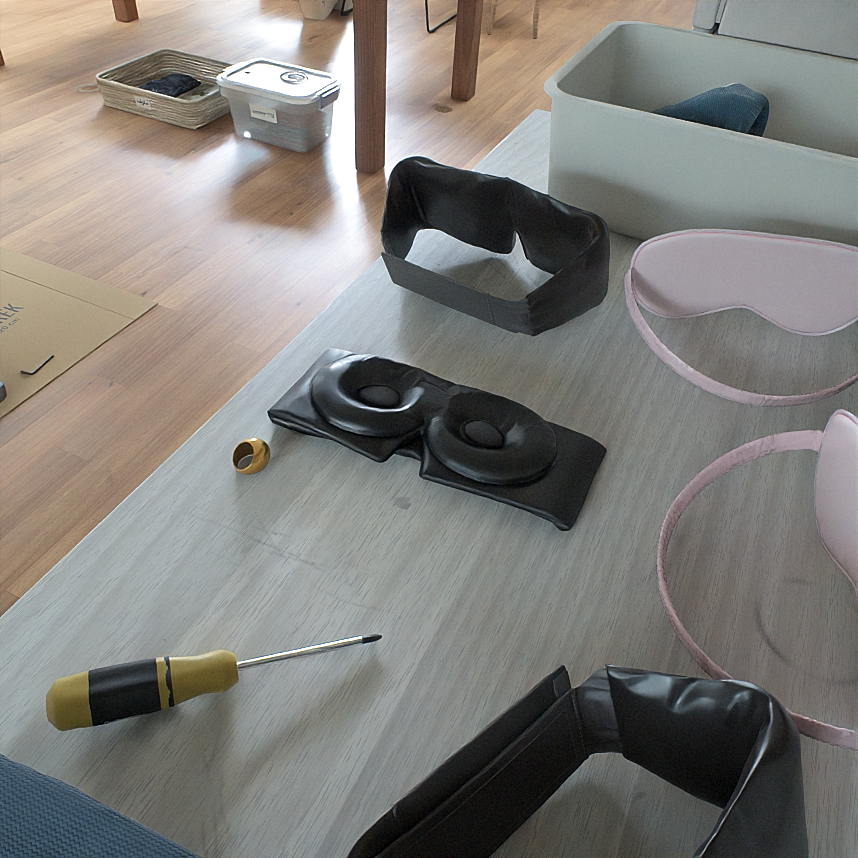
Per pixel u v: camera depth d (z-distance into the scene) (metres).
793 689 0.419
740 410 0.590
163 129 2.823
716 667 0.397
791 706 0.411
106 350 1.859
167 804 0.358
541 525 0.494
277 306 2.034
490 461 0.499
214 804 0.359
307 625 0.431
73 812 0.294
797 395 0.578
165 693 0.375
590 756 0.385
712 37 0.869
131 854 0.285
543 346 0.637
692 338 0.657
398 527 0.487
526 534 0.488
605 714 0.368
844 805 0.374
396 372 0.565
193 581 0.448
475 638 0.431
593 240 0.604
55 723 0.361
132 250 2.199
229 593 0.444
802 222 0.689
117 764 0.370
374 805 0.362
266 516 0.487
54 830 0.289
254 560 0.462
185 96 2.971
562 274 0.593
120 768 0.368
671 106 0.789
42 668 0.404
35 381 1.756
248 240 2.275
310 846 0.348
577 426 0.566
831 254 0.602
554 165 0.766
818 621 0.452
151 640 0.419
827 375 0.629
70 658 0.409
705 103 0.764
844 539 0.453
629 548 0.484
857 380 0.593
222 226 2.328
